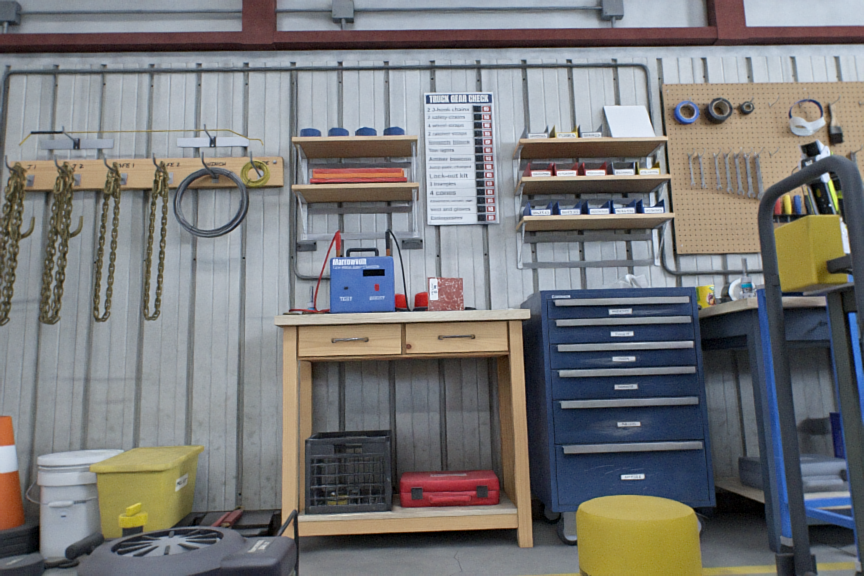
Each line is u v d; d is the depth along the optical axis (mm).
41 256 2818
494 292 2852
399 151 2859
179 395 2739
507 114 2984
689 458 2301
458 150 2933
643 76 3036
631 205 2787
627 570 904
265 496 2687
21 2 3002
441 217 2882
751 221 2917
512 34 2982
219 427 2724
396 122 2961
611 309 2373
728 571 1952
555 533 2476
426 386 2779
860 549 1170
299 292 2824
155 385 2742
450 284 2512
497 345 2399
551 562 2098
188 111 2936
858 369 2127
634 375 2341
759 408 2208
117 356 2756
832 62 3079
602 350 2351
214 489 2684
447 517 2306
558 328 2358
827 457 2505
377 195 2799
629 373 2307
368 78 2989
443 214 2884
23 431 2695
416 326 2400
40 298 2797
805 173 1056
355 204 2894
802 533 1104
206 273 2823
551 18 3081
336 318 2361
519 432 2348
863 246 937
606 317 2373
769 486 2157
